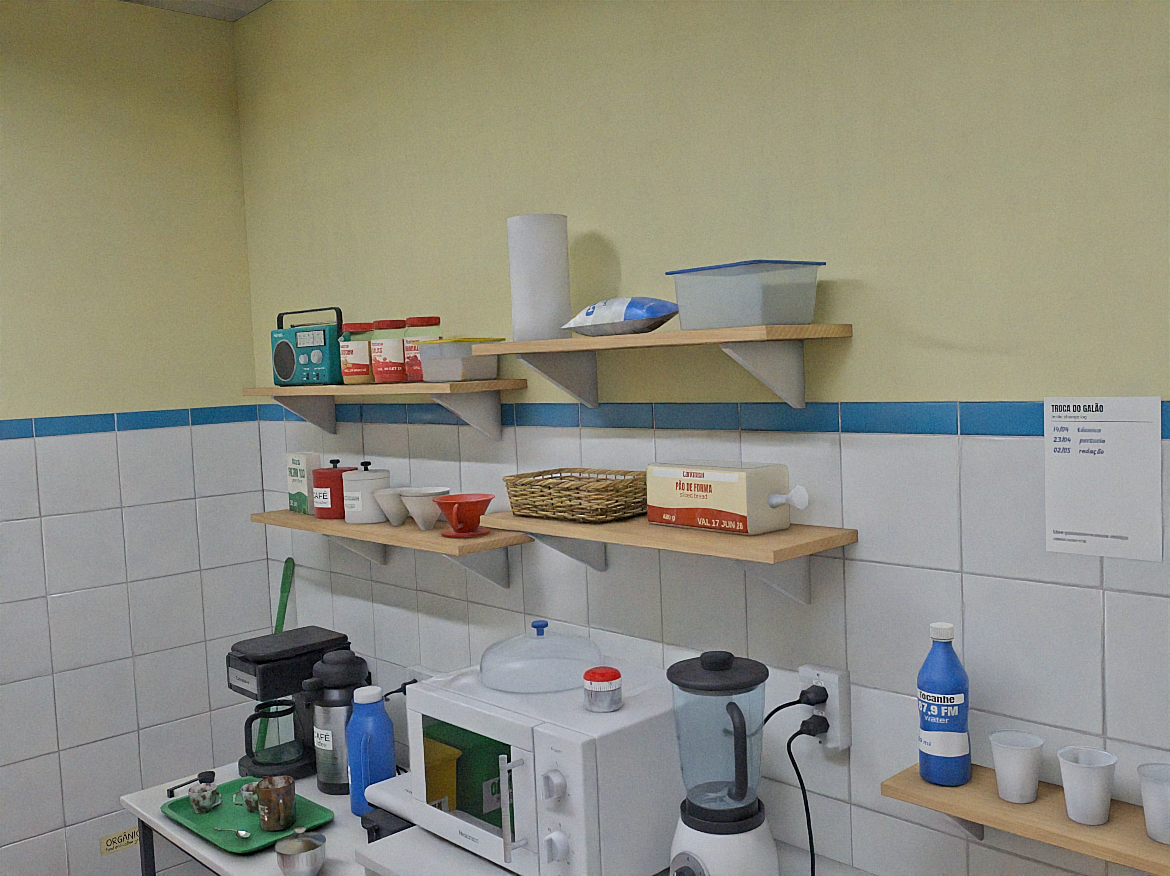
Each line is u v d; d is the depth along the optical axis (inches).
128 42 112.48
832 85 66.00
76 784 110.39
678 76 74.70
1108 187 54.92
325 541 114.50
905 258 63.38
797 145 68.15
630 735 66.29
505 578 92.17
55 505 108.48
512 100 87.39
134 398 113.62
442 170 94.80
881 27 63.33
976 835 61.97
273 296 118.46
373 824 86.06
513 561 91.97
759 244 70.87
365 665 101.20
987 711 61.97
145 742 115.12
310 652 105.19
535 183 86.18
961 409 61.60
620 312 71.88
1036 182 57.53
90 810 111.38
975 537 61.60
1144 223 53.83
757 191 70.65
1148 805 52.04
